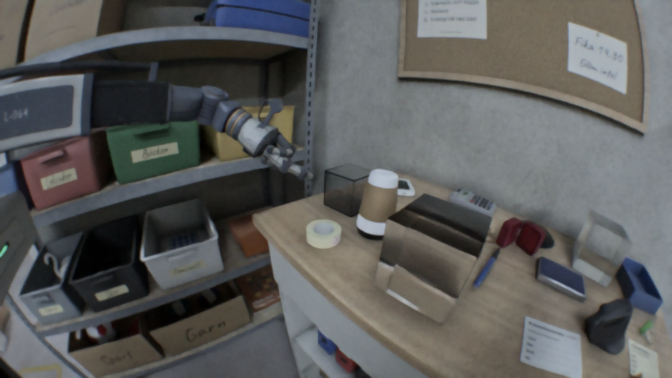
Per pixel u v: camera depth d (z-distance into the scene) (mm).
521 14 284
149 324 582
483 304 209
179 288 618
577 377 67
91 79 131
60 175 252
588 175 278
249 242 858
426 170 635
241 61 904
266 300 1101
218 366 738
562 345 115
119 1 292
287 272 371
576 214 314
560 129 318
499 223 400
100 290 381
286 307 515
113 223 642
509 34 332
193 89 307
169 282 595
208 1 654
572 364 85
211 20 476
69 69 103
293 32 673
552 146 344
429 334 182
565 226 341
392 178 315
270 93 1089
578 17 170
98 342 420
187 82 769
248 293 1129
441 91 534
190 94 298
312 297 320
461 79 466
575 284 185
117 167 398
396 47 591
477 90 457
